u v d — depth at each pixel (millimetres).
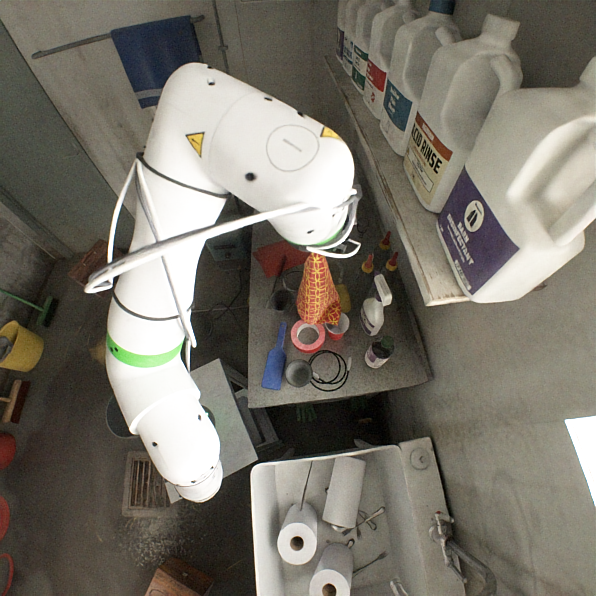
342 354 861
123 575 977
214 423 835
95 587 917
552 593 284
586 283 286
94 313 1840
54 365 1585
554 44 263
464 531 573
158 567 926
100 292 1845
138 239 271
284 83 1266
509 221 234
